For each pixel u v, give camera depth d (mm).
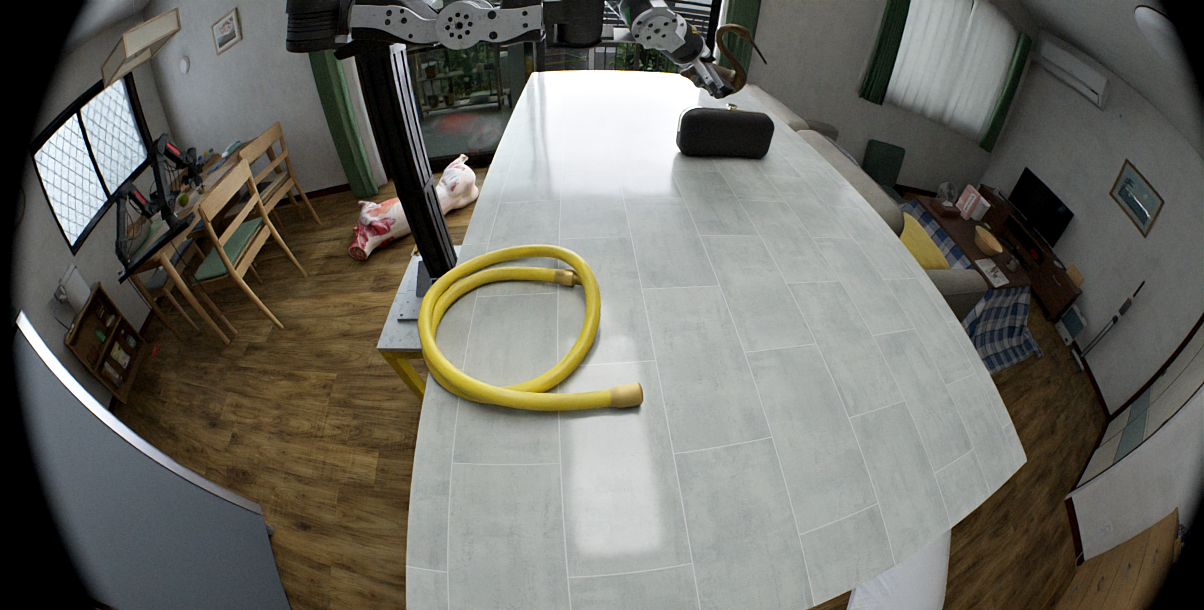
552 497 264
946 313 433
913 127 2113
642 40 352
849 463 285
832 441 302
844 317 415
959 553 709
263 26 978
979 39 1356
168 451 616
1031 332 1418
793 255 491
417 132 567
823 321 409
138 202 512
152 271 1066
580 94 937
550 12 303
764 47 1731
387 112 479
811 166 720
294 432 938
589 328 355
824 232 541
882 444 296
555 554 231
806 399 335
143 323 950
